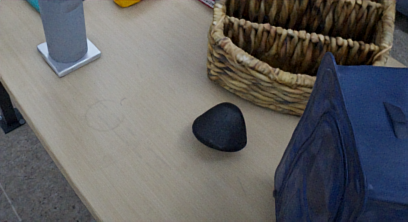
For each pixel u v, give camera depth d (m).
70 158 0.724
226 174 0.695
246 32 0.795
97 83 0.869
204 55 0.933
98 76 0.885
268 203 0.647
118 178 0.692
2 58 0.928
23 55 0.936
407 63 1.908
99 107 0.818
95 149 0.740
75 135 0.764
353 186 0.354
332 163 0.413
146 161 0.719
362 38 0.804
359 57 0.747
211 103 0.823
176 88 0.856
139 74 0.889
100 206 0.651
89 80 0.876
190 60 0.921
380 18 0.769
